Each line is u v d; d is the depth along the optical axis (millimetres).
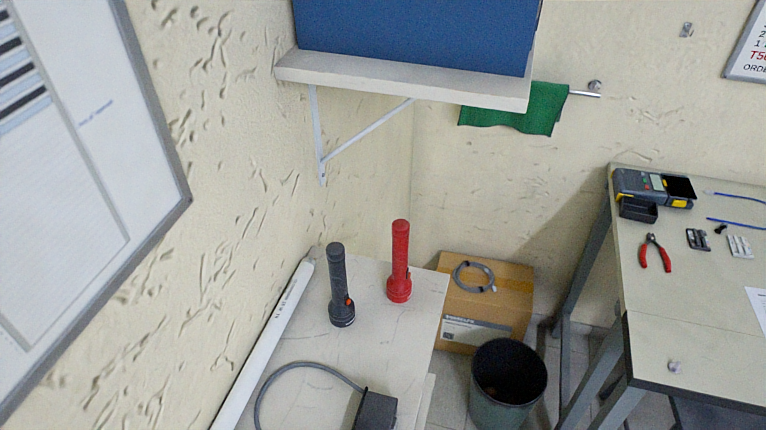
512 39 523
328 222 891
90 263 346
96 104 326
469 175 1653
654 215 1272
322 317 714
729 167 1379
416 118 1560
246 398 604
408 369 652
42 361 316
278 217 670
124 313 400
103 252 357
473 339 1877
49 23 281
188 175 452
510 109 526
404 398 622
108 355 390
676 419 1329
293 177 695
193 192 465
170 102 409
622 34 1225
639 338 1009
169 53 396
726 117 1289
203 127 461
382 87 551
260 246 631
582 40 1262
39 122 287
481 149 1571
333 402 618
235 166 533
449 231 1854
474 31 529
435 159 1648
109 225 358
